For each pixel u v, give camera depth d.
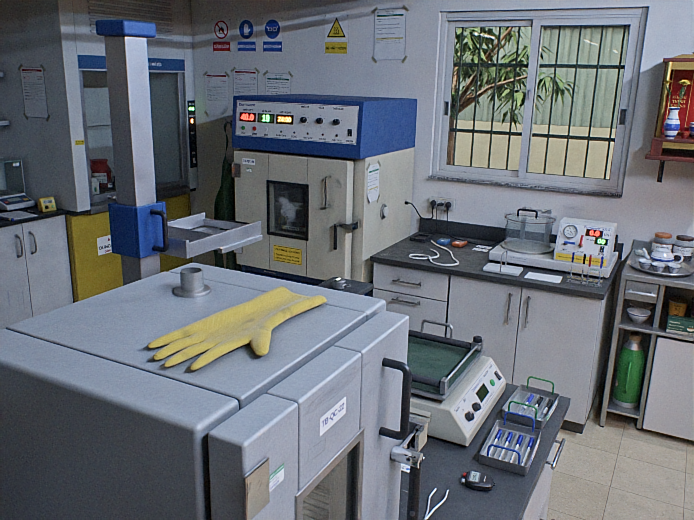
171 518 0.768
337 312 1.065
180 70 4.702
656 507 2.821
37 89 4.008
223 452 0.707
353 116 3.456
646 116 3.490
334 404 0.871
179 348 0.890
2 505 0.943
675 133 3.204
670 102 3.402
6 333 0.949
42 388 0.829
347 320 1.031
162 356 0.866
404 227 4.178
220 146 4.884
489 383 2.005
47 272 4.107
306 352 0.910
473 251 3.786
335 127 3.515
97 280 4.409
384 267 3.638
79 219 4.202
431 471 1.669
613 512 2.781
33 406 0.848
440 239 3.955
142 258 1.903
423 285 3.550
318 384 0.828
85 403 0.794
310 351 0.917
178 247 1.946
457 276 3.443
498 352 3.434
